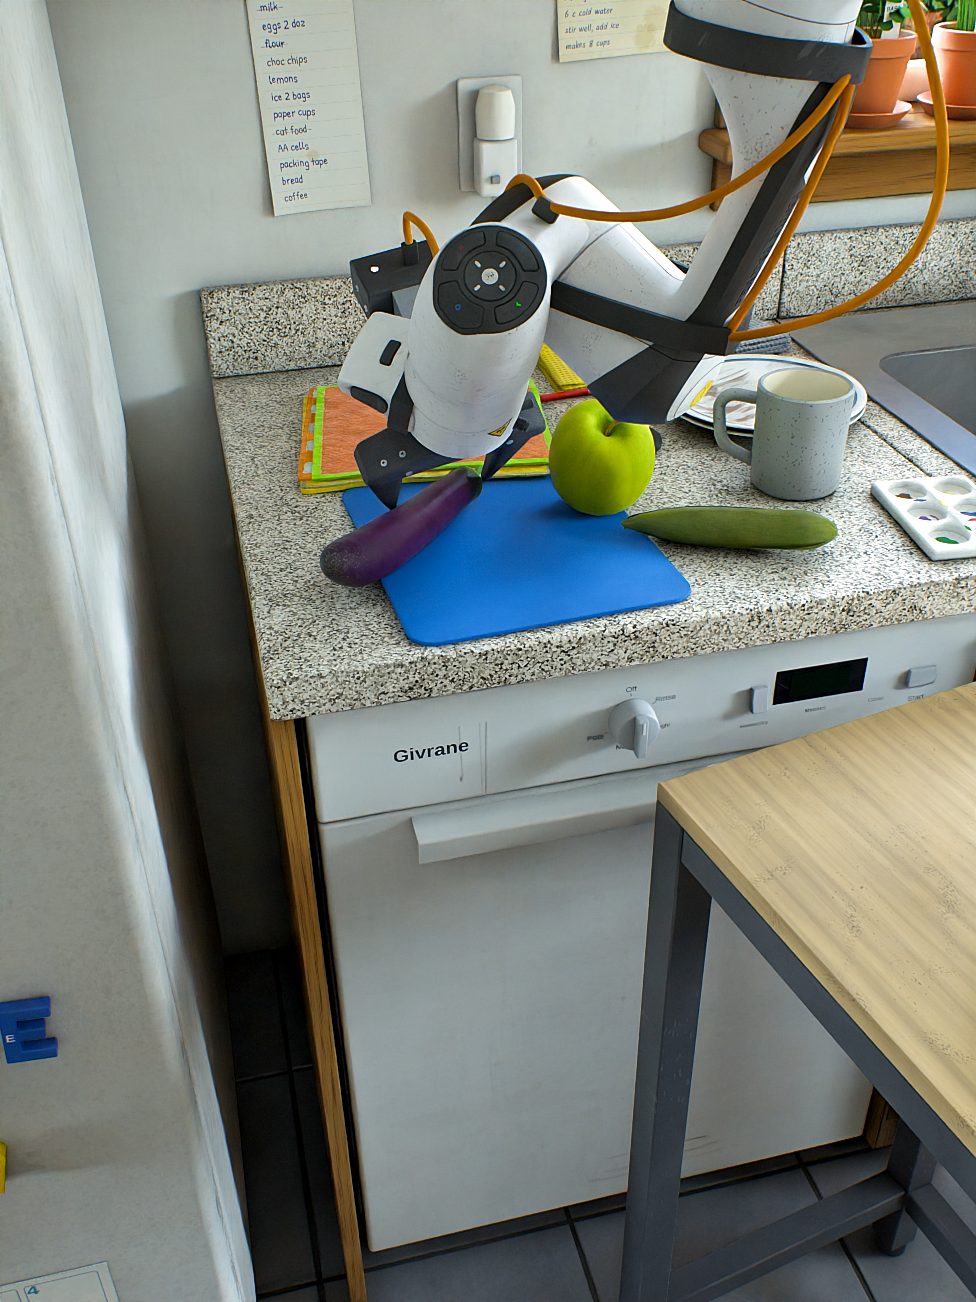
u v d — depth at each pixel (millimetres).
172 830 1169
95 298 1213
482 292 756
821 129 698
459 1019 1211
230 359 1400
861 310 1559
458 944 1155
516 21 1301
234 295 1364
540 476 1175
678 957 1001
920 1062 723
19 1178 926
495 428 876
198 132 1286
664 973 1012
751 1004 1306
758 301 1515
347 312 1403
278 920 1895
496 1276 1480
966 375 1460
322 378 1406
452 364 787
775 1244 1361
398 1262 1500
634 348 804
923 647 1088
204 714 1666
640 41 1339
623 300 803
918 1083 721
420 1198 1351
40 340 721
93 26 1214
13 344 616
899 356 1426
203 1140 999
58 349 810
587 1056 1288
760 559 1043
